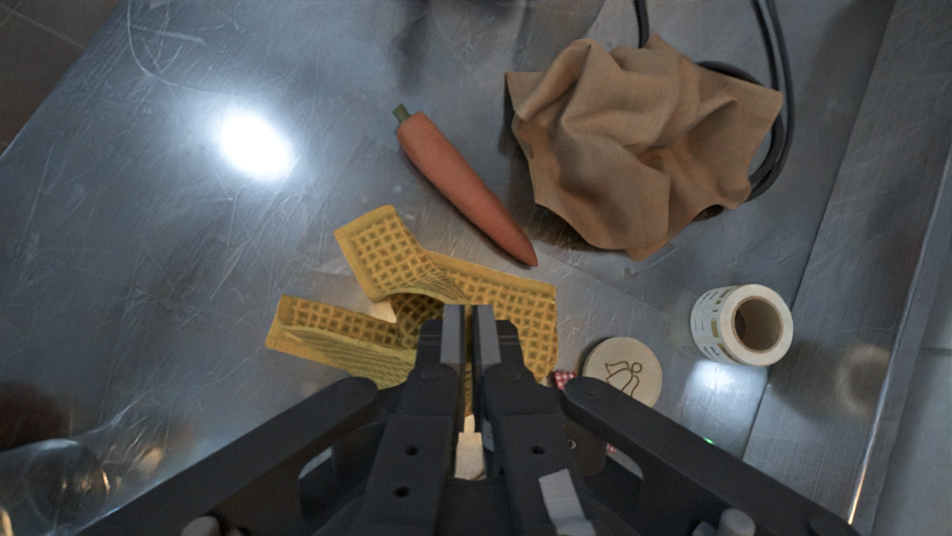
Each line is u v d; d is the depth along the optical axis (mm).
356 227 364
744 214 422
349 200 371
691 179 388
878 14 480
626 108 346
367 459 110
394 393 117
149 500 81
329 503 104
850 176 424
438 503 76
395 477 80
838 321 362
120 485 319
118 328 333
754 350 359
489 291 374
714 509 86
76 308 331
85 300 333
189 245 349
